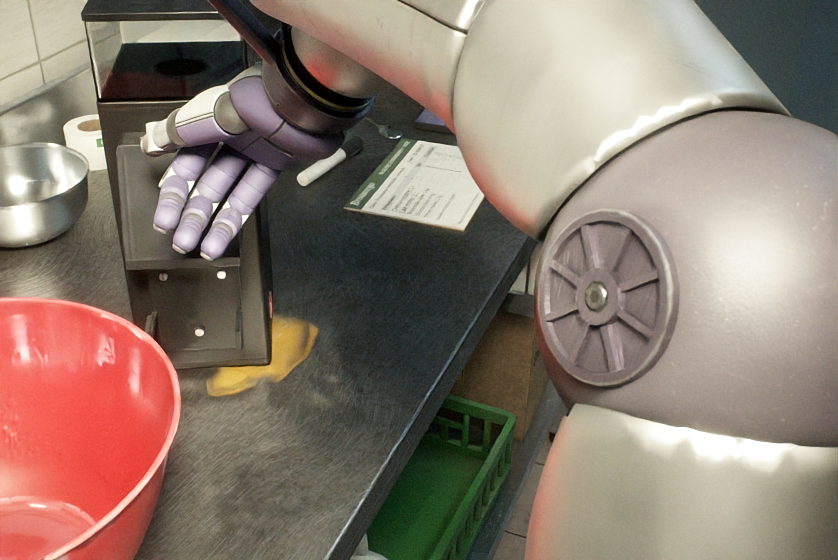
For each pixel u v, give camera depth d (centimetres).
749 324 20.0
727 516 20.9
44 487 74.5
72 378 73.4
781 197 20.5
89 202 116.3
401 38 31.2
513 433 179.8
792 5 268.0
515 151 25.4
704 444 20.9
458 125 28.1
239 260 76.4
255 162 64.0
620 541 21.9
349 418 84.1
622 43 24.6
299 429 82.8
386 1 31.9
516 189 25.5
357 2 33.5
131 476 70.9
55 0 124.5
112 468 72.6
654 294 20.9
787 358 20.0
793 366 20.1
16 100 119.2
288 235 110.4
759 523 20.9
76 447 74.2
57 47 126.7
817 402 20.4
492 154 26.4
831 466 20.9
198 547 71.7
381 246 108.7
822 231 20.2
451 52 28.6
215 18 71.1
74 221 106.9
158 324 85.6
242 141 61.0
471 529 156.0
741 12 273.3
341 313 97.5
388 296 100.2
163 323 84.4
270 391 87.0
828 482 20.9
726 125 22.4
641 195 21.7
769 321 20.0
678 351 20.6
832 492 21.0
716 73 24.0
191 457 79.7
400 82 33.0
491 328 169.4
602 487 22.2
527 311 166.4
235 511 74.8
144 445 69.7
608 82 24.1
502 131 25.9
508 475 171.0
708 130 22.4
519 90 25.5
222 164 63.6
